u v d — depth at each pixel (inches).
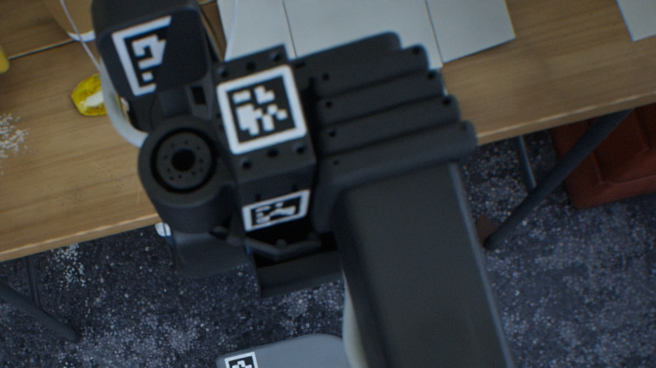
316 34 20.47
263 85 8.71
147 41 10.62
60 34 21.93
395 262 8.43
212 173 9.97
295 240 10.80
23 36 22.13
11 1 22.35
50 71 21.84
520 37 19.59
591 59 19.20
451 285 8.29
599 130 28.62
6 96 21.98
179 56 11.09
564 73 19.28
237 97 8.74
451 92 19.72
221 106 8.76
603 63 19.14
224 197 10.02
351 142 8.52
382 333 8.43
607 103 19.01
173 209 9.78
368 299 8.64
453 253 8.33
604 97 19.03
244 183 8.67
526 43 19.54
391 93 8.58
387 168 8.36
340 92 8.82
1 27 22.30
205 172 9.60
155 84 11.64
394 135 8.47
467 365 8.16
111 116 12.51
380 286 8.43
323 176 8.56
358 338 10.15
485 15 19.47
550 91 19.28
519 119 19.33
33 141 21.65
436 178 8.47
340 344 41.86
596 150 42.00
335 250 11.15
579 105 19.11
